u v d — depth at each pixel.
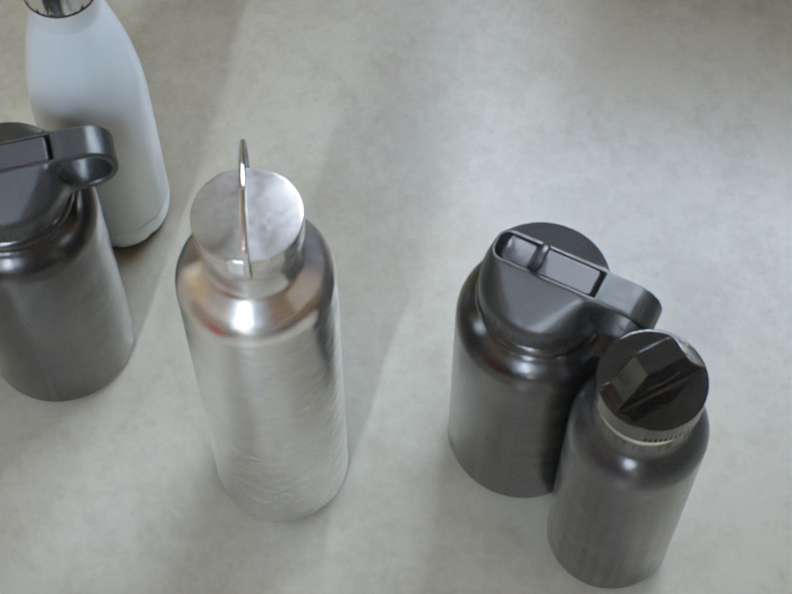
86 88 0.990
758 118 1.198
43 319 0.996
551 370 0.921
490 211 1.163
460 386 0.985
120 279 1.061
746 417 1.092
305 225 0.868
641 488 0.896
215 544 1.053
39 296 0.973
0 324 1.004
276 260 0.810
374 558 1.049
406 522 1.060
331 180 1.175
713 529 1.057
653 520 0.939
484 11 1.241
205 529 1.058
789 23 1.236
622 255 1.147
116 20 0.992
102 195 1.079
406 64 1.219
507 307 0.899
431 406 1.096
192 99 1.206
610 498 0.916
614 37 1.230
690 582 1.042
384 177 1.176
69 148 0.931
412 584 1.041
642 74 1.215
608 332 0.910
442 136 1.191
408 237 1.154
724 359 1.111
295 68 1.218
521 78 1.214
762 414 1.093
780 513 1.062
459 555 1.050
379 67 1.218
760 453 1.081
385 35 1.231
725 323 1.124
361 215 1.162
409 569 1.046
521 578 1.043
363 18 1.238
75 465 1.077
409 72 1.216
